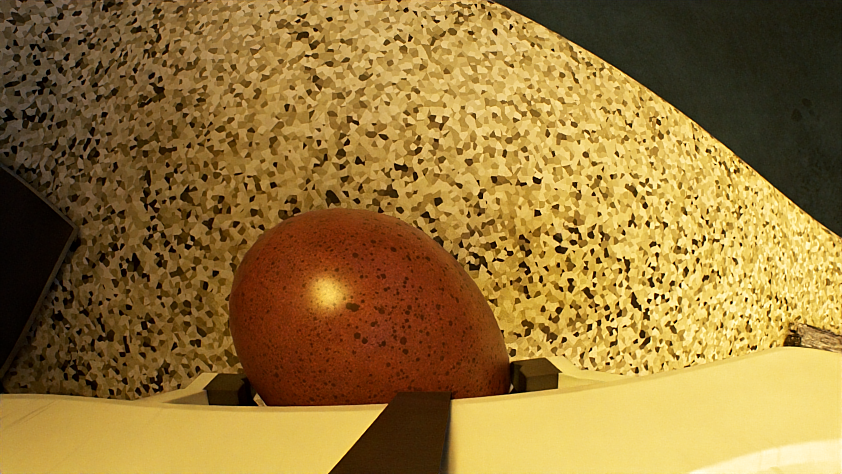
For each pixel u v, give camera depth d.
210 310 0.148
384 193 0.156
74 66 0.138
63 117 0.138
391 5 0.155
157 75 0.143
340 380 0.096
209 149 0.147
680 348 0.174
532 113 0.163
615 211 0.168
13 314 0.132
